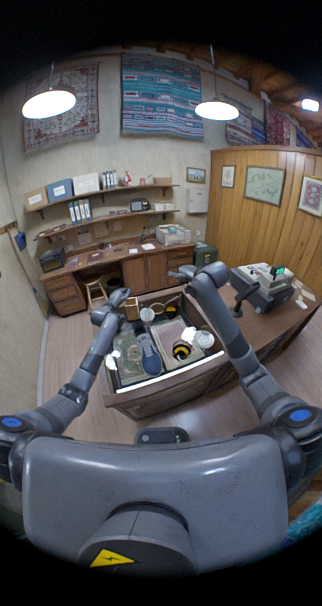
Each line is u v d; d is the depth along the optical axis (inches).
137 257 78.08
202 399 52.73
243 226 70.23
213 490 2.64
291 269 52.10
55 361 64.04
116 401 22.52
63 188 49.56
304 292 43.11
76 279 76.63
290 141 54.53
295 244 46.21
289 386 50.59
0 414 23.73
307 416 4.66
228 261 91.78
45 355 66.00
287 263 53.21
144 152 56.13
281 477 2.37
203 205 85.19
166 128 46.68
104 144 46.72
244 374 15.41
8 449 3.30
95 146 45.92
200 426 45.12
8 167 31.76
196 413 48.89
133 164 59.52
